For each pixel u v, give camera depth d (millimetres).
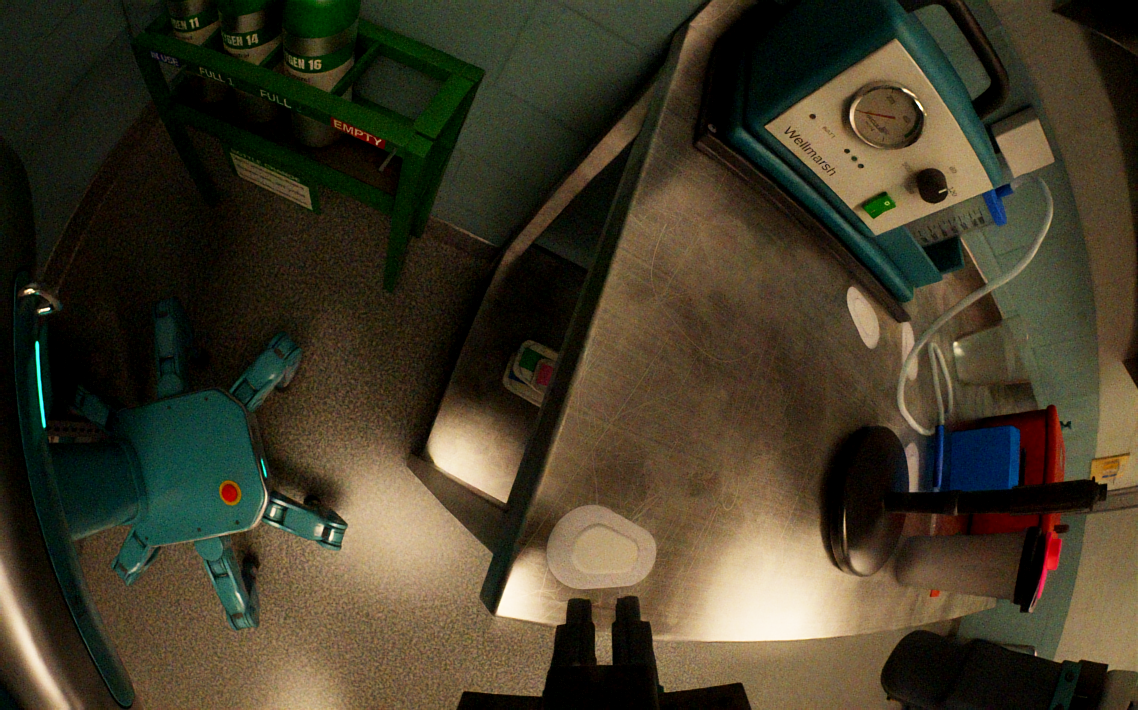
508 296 1005
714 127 380
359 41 547
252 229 979
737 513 321
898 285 448
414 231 1137
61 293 676
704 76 412
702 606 294
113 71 551
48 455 119
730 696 107
